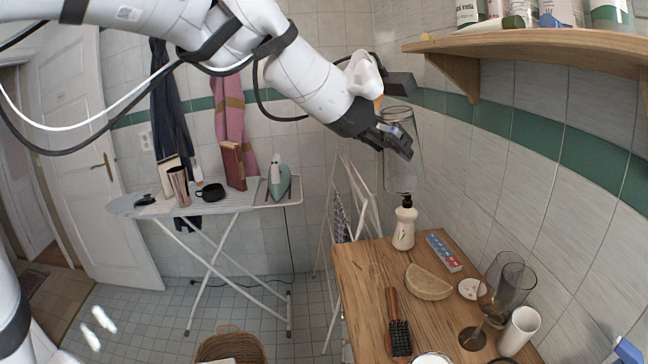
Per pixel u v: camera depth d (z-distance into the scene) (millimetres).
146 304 1497
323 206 1692
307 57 276
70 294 1388
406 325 476
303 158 1553
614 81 184
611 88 194
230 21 204
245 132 1361
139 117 1322
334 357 1213
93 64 983
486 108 554
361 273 684
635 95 148
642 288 131
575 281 290
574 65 245
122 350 1080
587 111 258
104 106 1120
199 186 1228
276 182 1072
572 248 309
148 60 1199
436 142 851
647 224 142
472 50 380
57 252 1888
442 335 465
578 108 277
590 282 252
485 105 556
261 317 1492
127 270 1554
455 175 749
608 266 217
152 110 1191
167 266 1766
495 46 282
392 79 355
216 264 1793
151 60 1126
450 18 610
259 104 304
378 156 1585
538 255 403
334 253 772
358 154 1580
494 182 560
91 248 1468
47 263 1669
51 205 1436
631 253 170
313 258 1850
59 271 1613
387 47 1169
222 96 1247
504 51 314
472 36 306
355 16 1258
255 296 1663
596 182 256
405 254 739
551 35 166
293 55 263
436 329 483
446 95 737
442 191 842
